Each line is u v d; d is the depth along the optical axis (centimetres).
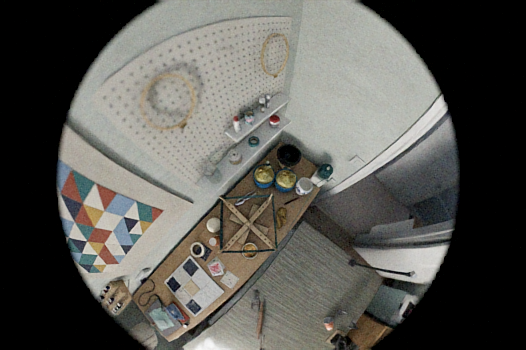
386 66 28.4
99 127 16.8
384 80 33.6
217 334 62.1
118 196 29.5
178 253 83.8
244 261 83.1
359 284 75.4
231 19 22.4
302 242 93.1
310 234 95.2
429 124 26.2
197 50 23.4
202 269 79.5
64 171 10.2
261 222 93.7
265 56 40.6
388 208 178.6
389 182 181.4
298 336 60.9
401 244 81.3
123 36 8.4
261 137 72.2
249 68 40.3
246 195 100.2
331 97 60.6
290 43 44.9
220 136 54.8
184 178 52.8
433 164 90.9
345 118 63.6
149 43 14.5
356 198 188.6
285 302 75.2
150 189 40.7
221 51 28.2
